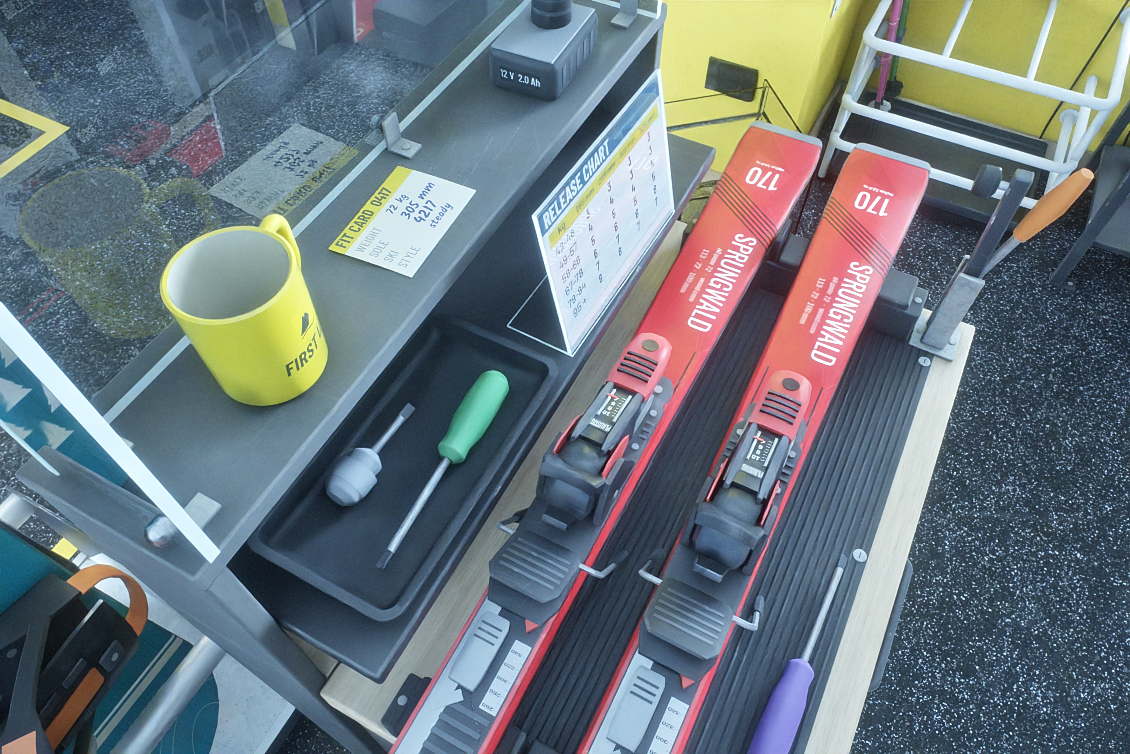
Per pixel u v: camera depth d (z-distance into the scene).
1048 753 1.392
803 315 0.848
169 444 0.521
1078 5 1.962
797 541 0.771
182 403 0.539
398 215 0.641
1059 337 1.916
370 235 0.628
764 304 0.943
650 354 0.726
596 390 0.877
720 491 0.635
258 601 0.599
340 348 0.566
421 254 0.616
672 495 0.800
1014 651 1.492
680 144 0.899
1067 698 1.444
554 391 0.707
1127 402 1.810
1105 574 1.578
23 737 0.796
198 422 0.531
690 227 0.953
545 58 0.694
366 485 0.628
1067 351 1.892
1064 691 1.451
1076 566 1.587
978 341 1.910
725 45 1.877
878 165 0.981
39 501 1.673
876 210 0.943
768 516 0.629
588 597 0.740
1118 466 1.716
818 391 0.790
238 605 0.524
